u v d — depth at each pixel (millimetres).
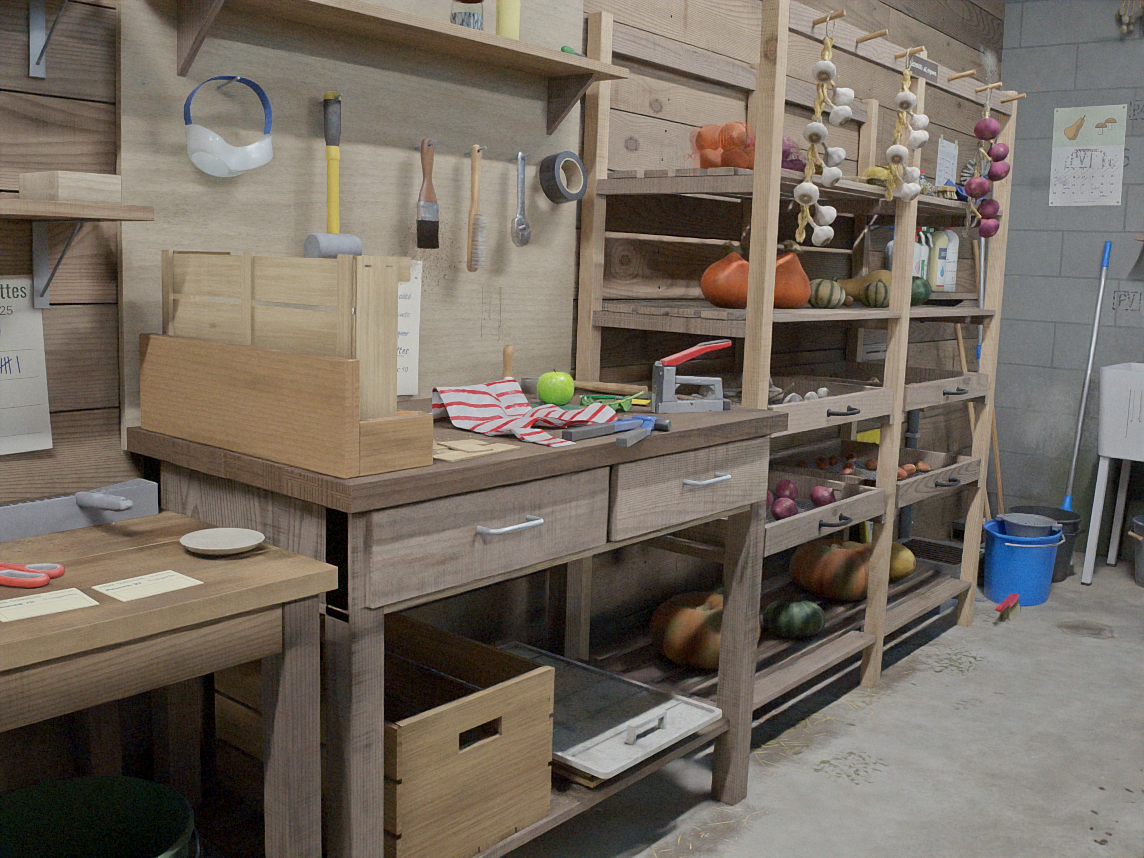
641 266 2917
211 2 1726
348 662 1505
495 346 2480
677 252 3037
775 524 2542
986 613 3837
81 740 1794
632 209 2858
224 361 1622
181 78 1817
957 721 2889
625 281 2872
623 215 2832
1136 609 3925
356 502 1438
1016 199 4795
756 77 3178
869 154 3761
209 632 1292
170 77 1802
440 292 2331
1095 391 4650
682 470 2052
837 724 2853
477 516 1641
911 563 3575
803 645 2986
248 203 1947
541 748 1895
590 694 2355
